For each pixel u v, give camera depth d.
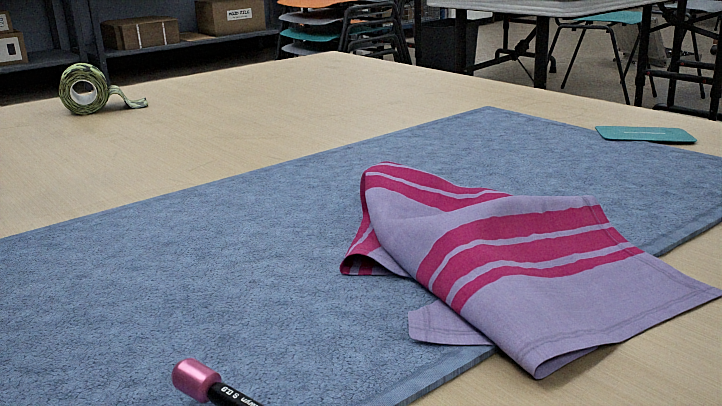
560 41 5.746
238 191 0.583
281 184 0.594
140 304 0.413
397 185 0.499
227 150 0.707
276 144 0.719
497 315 0.354
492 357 0.355
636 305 0.394
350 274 0.437
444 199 0.501
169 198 0.575
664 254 0.453
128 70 5.383
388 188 0.492
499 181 0.578
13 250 0.493
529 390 0.329
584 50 5.326
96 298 0.422
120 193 0.603
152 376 0.346
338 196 0.562
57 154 0.720
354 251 0.434
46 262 0.472
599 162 0.611
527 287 0.374
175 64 5.535
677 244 0.462
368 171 0.507
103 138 0.769
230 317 0.395
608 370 0.341
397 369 0.342
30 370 0.355
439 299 0.399
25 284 0.443
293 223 0.515
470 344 0.357
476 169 0.608
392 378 0.336
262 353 0.360
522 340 0.339
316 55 1.197
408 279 0.427
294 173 0.619
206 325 0.388
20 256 0.483
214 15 5.173
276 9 6.060
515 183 0.572
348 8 2.918
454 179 0.587
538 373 0.338
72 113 0.883
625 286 0.410
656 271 0.425
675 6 3.928
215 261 0.462
